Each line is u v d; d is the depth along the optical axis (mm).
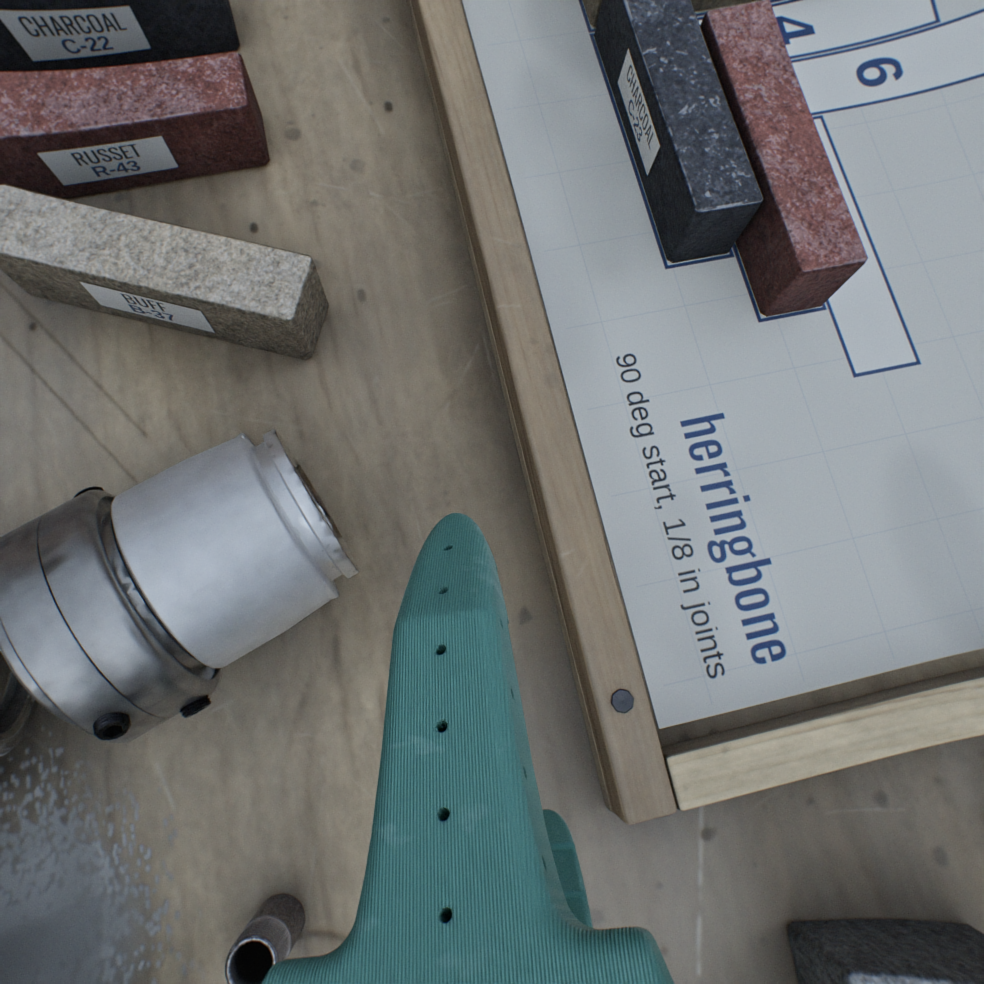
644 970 68
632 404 304
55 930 258
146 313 303
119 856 265
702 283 319
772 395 307
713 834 275
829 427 305
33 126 293
